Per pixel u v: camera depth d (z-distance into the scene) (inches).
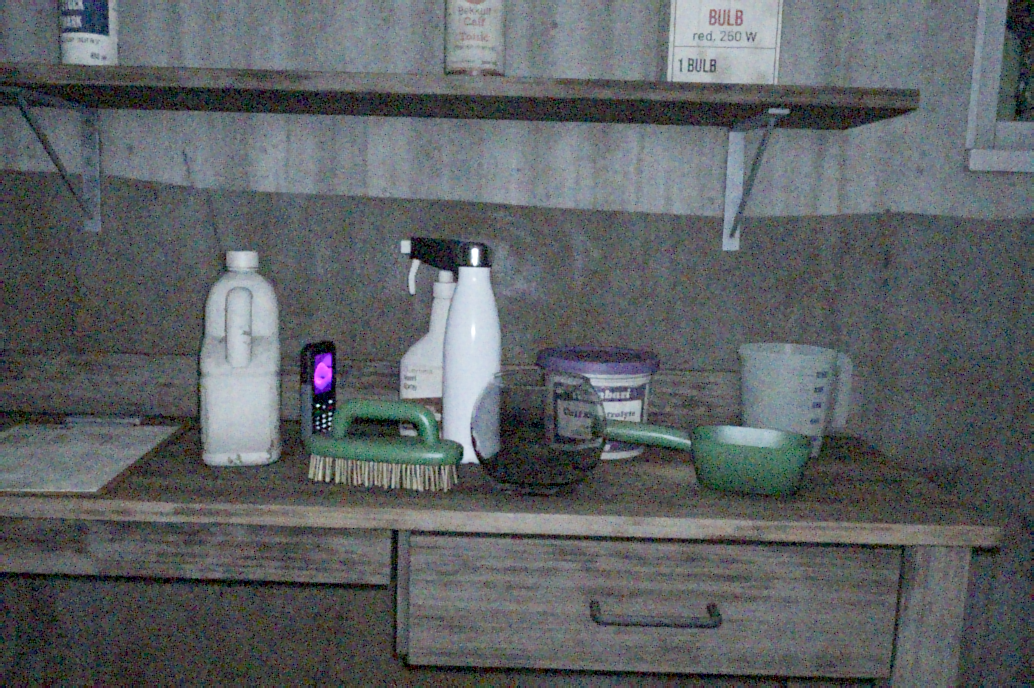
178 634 51.68
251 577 35.63
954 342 49.00
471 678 51.93
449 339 40.61
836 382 48.48
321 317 49.05
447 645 35.22
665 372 48.47
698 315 48.89
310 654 51.79
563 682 51.92
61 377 48.74
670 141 47.68
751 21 39.93
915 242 48.26
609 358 44.21
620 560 34.68
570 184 48.04
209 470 38.84
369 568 35.54
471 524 34.36
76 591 51.36
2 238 48.57
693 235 48.29
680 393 48.62
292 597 51.31
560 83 38.53
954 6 46.62
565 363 42.16
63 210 48.34
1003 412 49.52
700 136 47.64
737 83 38.53
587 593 34.88
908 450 49.86
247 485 36.82
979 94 48.37
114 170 48.10
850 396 48.58
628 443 43.04
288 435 45.60
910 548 35.19
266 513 34.35
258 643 51.72
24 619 51.62
